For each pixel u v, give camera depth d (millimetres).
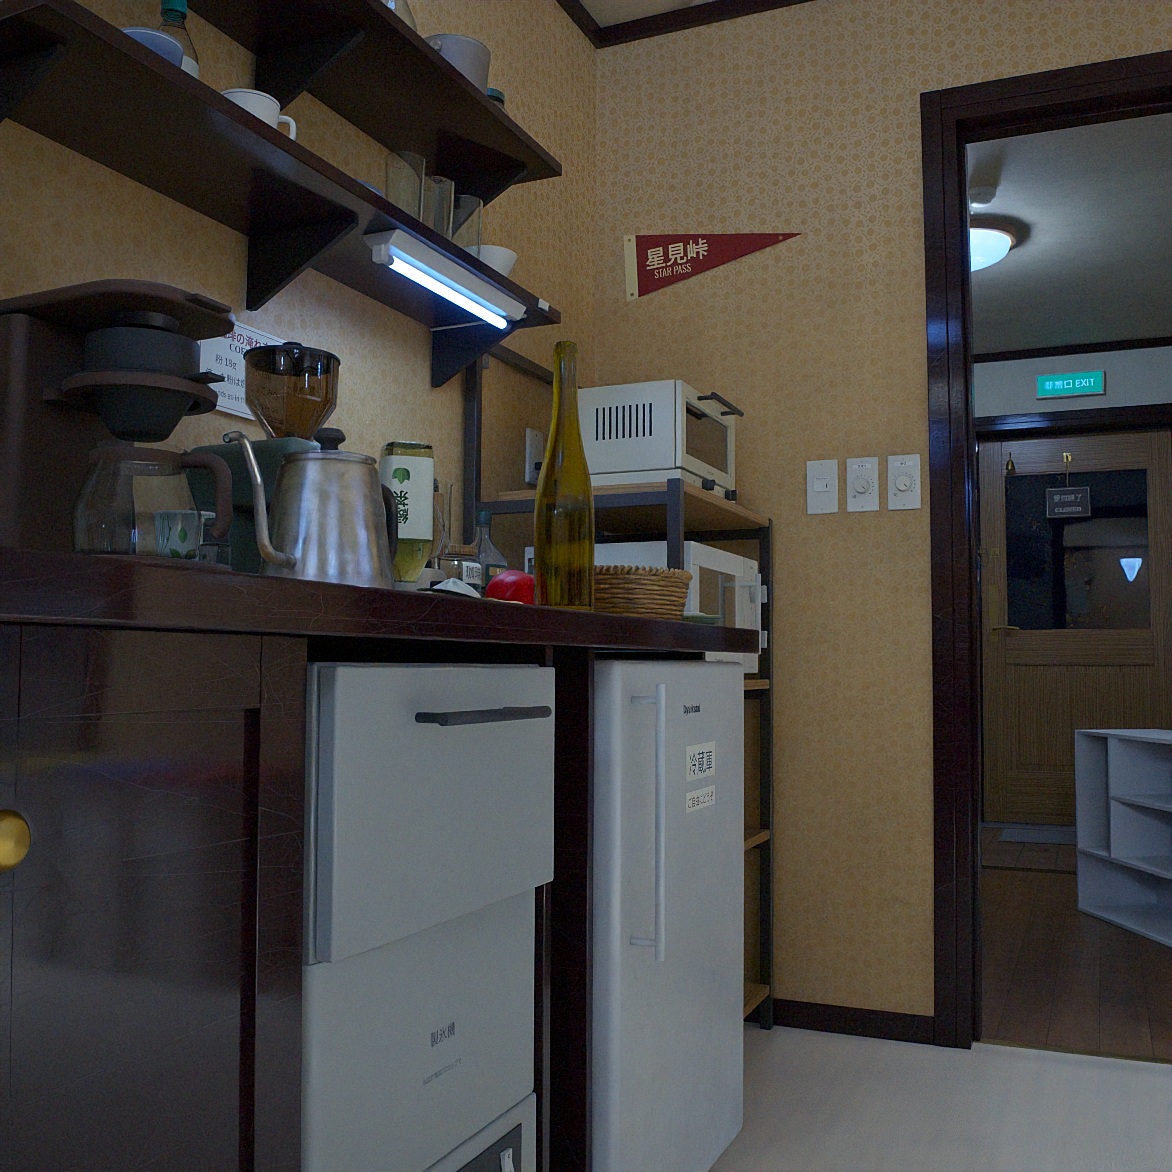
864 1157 1824
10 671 649
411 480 1380
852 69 2585
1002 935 3359
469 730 1089
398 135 1929
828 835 2502
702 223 2714
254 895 837
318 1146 895
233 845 826
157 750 762
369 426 1933
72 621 637
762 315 2638
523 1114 1211
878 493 2498
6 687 646
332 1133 912
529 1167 1221
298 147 1393
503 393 2372
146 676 744
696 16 2730
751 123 2678
